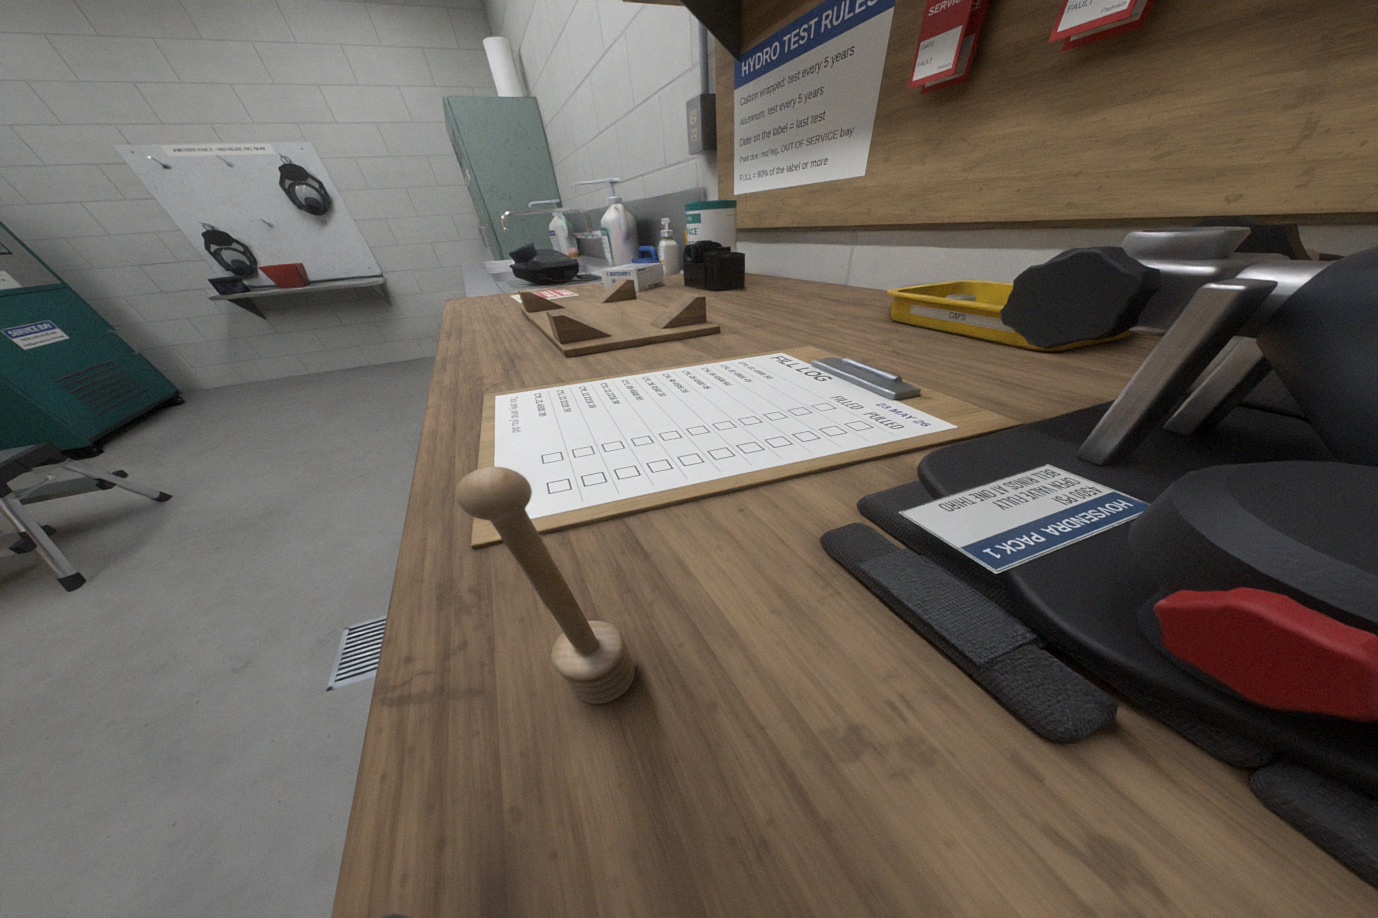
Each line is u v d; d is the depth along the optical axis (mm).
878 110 603
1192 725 107
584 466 249
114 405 2317
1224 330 146
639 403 330
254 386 3087
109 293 2630
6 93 2078
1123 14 353
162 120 2293
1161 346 157
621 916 89
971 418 272
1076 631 120
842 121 659
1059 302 177
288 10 2216
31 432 2001
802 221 811
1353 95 298
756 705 125
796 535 189
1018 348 399
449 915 91
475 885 94
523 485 75
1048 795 102
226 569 1323
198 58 2210
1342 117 305
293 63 2329
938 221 584
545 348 516
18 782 815
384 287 3108
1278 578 76
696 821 102
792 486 223
